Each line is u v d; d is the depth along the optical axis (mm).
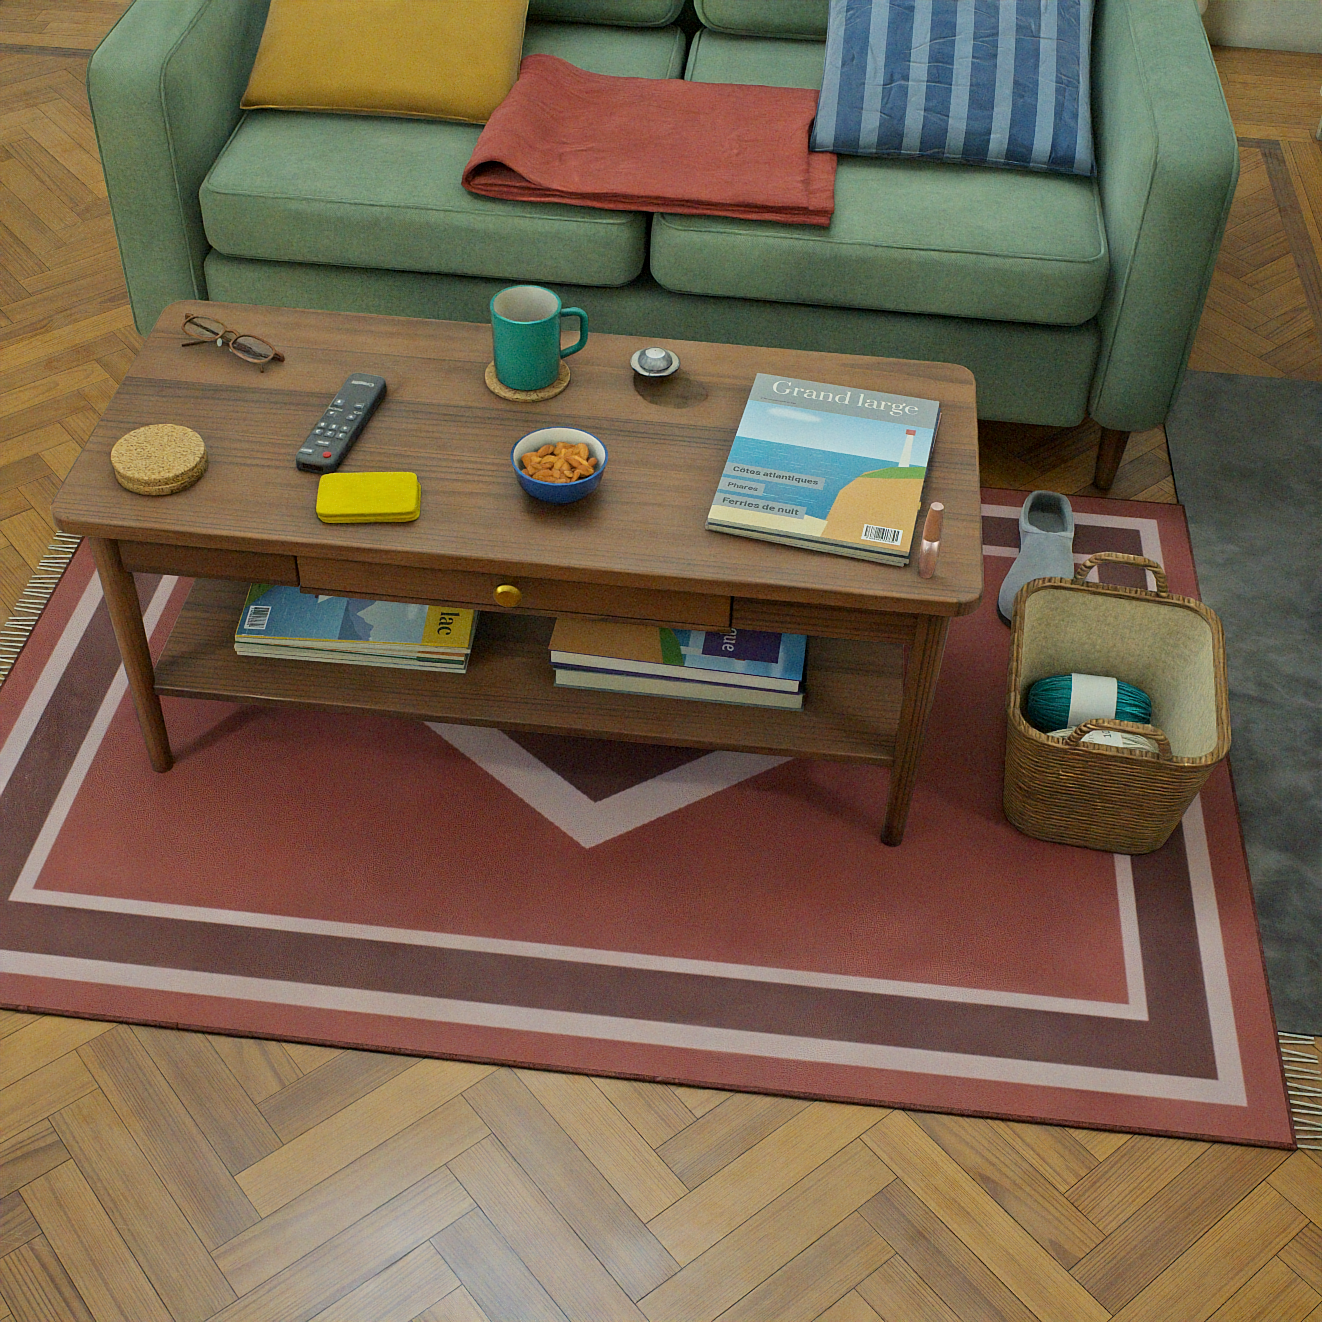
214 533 1834
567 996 1938
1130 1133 1838
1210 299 3050
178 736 2207
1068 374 2459
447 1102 1842
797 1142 1820
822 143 2429
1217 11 3772
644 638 2069
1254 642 2397
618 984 1951
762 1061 1884
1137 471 2680
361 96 2472
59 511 1850
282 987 1935
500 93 2463
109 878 2038
